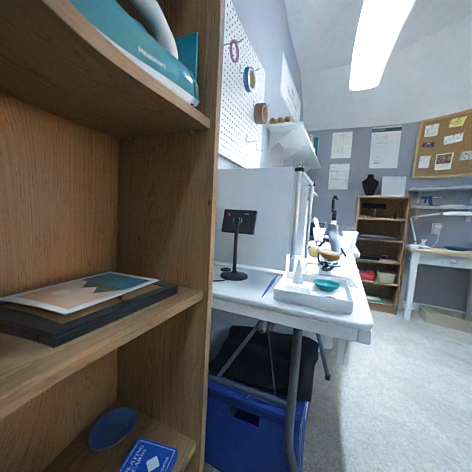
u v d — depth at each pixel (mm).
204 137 487
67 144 475
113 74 300
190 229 516
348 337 488
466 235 2489
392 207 2690
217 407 897
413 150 2602
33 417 485
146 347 590
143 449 507
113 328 334
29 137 423
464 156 2457
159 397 584
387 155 2695
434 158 2531
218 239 905
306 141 1941
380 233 2755
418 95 2431
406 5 1391
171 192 529
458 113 2464
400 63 2310
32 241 436
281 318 542
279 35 1765
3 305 357
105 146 551
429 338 2057
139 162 560
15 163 409
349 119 2765
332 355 1707
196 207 506
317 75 2549
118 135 556
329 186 2959
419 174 2585
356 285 750
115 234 598
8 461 480
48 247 460
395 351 1801
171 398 569
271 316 551
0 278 406
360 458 1019
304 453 995
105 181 560
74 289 400
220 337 1292
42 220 447
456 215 2324
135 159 564
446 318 2294
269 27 1555
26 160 420
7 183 402
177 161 517
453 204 2506
